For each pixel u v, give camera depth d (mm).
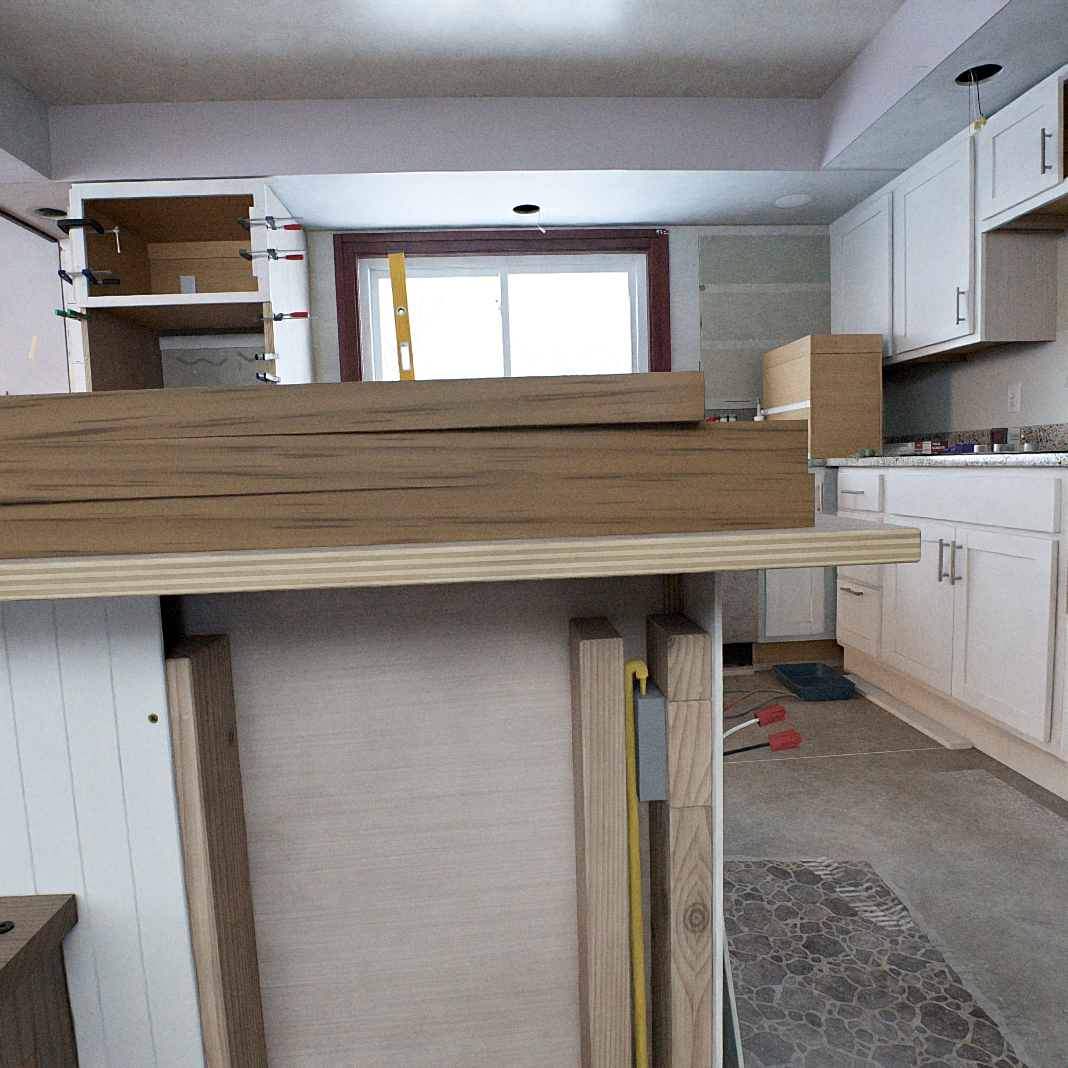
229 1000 616
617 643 594
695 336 3580
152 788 574
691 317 3570
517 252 3489
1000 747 2121
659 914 669
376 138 2755
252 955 678
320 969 697
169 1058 596
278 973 695
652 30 2361
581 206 3215
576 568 362
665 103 2811
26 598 346
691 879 617
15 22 2156
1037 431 2614
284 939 692
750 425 388
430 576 358
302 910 691
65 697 563
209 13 2176
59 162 2687
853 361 2998
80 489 363
